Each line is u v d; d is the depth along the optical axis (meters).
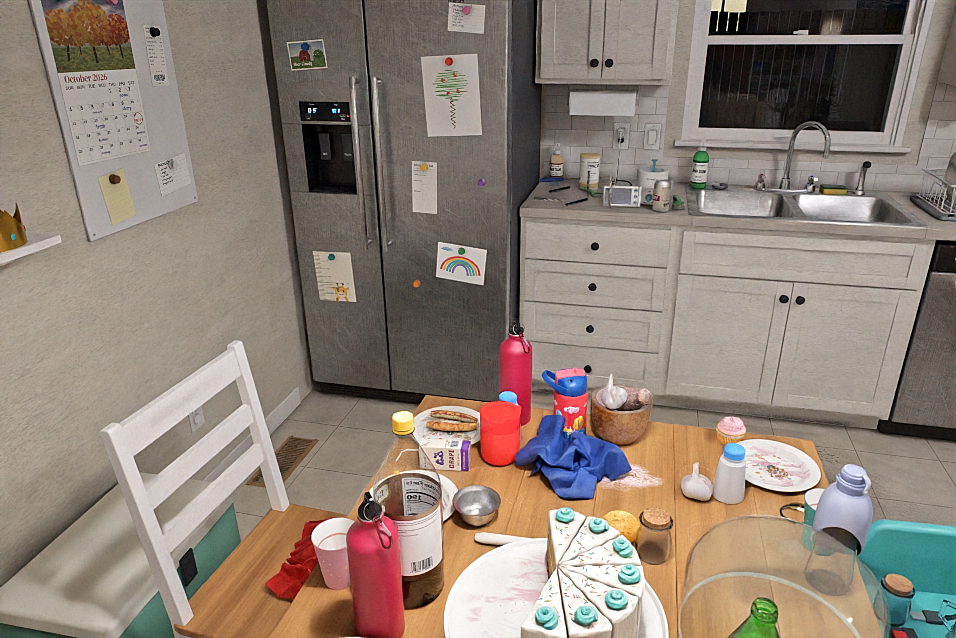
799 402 2.803
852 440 2.808
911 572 1.331
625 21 2.672
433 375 2.949
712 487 1.293
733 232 2.619
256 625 1.405
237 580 1.520
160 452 2.224
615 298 2.818
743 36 2.897
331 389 3.175
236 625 1.405
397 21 2.401
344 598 1.090
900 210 2.648
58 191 1.752
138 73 1.968
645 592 0.962
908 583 1.253
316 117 2.613
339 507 2.444
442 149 2.544
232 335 2.562
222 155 2.406
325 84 2.555
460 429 1.519
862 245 2.508
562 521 0.958
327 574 1.092
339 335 2.985
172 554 1.698
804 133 2.986
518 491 1.339
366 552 0.925
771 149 3.016
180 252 2.233
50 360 1.773
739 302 2.708
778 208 2.925
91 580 1.617
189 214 2.260
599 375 2.984
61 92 1.720
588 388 3.137
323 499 2.487
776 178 3.051
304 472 2.638
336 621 1.048
